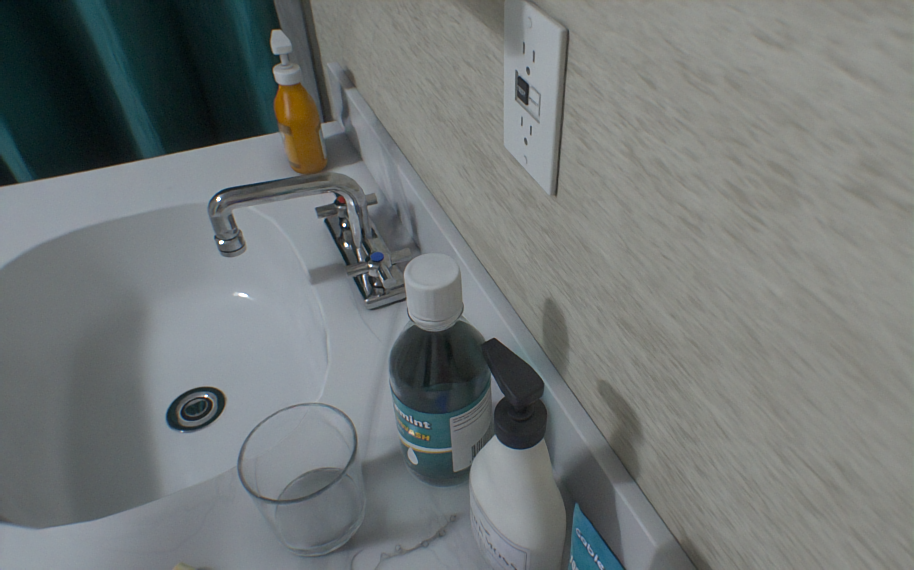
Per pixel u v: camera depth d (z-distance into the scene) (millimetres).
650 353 398
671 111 312
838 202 243
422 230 733
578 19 358
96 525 522
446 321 448
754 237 288
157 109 936
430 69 595
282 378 802
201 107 1121
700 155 303
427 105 634
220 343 841
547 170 433
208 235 851
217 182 854
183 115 1043
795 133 251
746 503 356
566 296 482
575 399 519
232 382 799
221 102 1088
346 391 623
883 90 215
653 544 439
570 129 402
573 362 507
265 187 636
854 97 225
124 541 514
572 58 376
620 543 489
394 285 708
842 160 236
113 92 938
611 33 336
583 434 496
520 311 579
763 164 270
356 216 702
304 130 832
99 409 760
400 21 629
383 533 526
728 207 296
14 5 901
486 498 456
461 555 516
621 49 332
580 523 380
